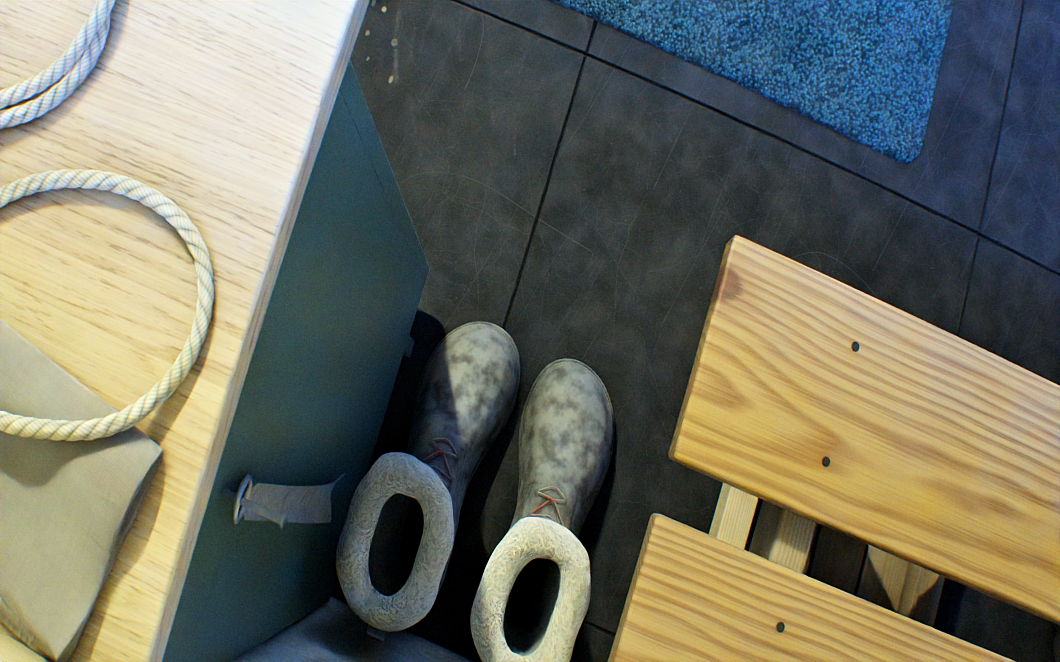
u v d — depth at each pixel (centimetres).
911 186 139.5
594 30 141.8
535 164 139.7
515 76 141.0
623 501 135.0
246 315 57.8
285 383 74.1
